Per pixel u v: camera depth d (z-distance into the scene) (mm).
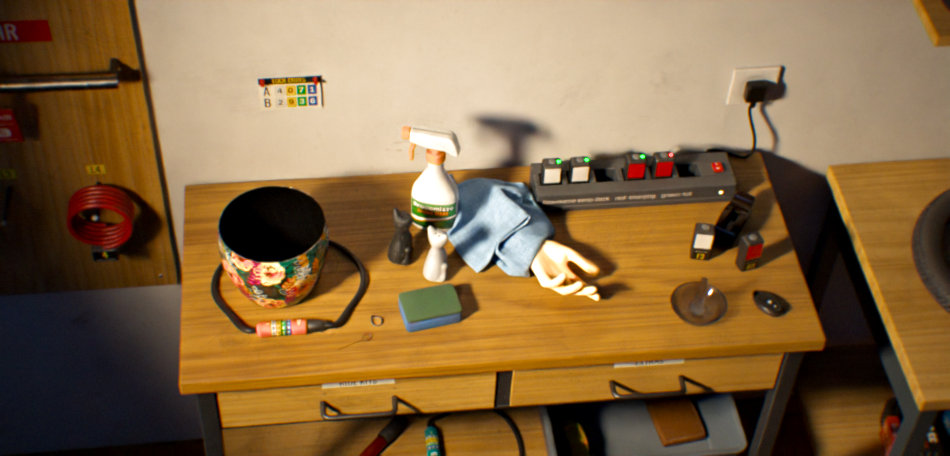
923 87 2718
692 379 2563
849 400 3150
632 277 2552
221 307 2468
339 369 2399
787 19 2558
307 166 2692
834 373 3197
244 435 2994
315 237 2514
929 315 2581
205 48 2462
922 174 2814
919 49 2647
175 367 3087
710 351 2463
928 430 2572
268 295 2412
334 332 2450
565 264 2537
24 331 2947
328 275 2533
